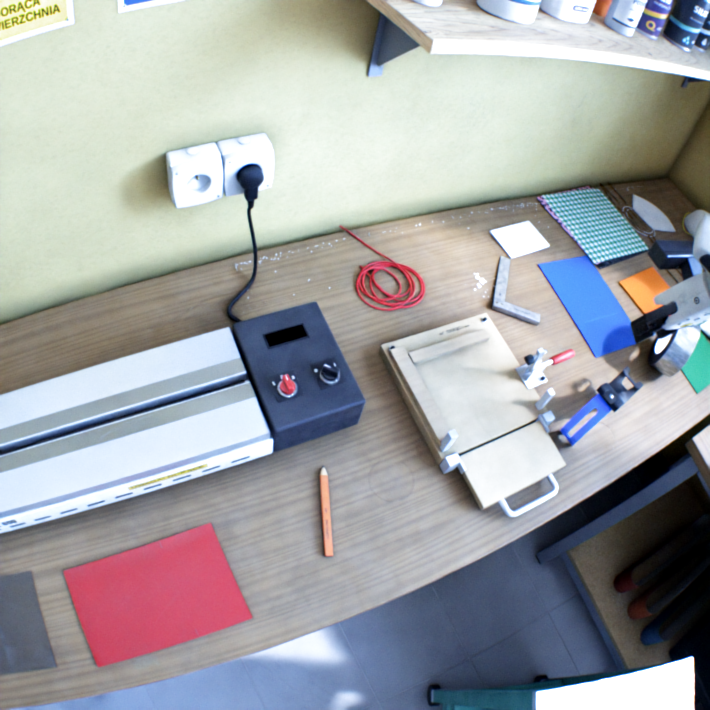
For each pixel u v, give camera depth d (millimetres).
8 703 521
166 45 634
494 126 1046
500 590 1591
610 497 1822
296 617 692
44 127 639
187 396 779
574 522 1752
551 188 1317
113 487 689
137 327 907
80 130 676
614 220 1280
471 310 1037
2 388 797
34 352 845
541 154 1183
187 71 685
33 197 722
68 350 860
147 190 828
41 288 876
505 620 1535
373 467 836
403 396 903
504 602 1569
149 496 753
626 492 1841
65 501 663
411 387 882
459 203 1218
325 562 743
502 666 1446
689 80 1121
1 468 644
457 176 1135
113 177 774
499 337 981
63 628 614
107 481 671
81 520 710
